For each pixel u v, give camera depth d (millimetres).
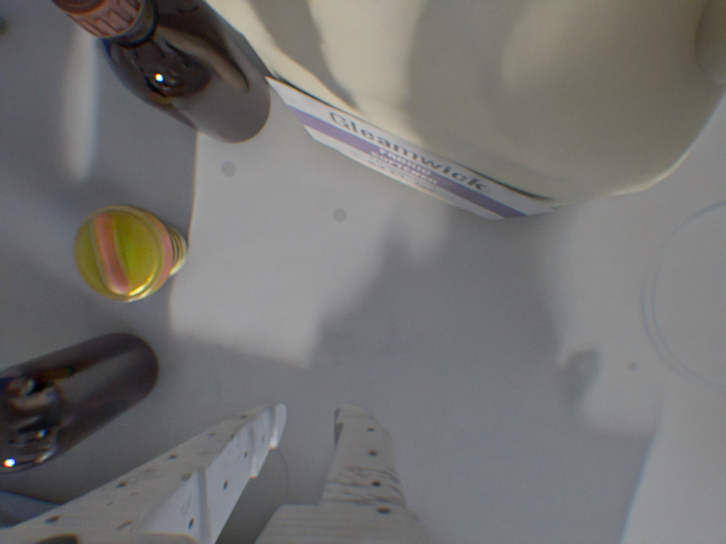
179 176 223
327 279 222
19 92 226
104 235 179
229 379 233
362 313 223
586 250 210
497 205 154
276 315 227
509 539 229
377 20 67
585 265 211
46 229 232
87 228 189
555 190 108
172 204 225
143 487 62
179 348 233
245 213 222
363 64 78
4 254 236
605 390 217
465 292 217
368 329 223
